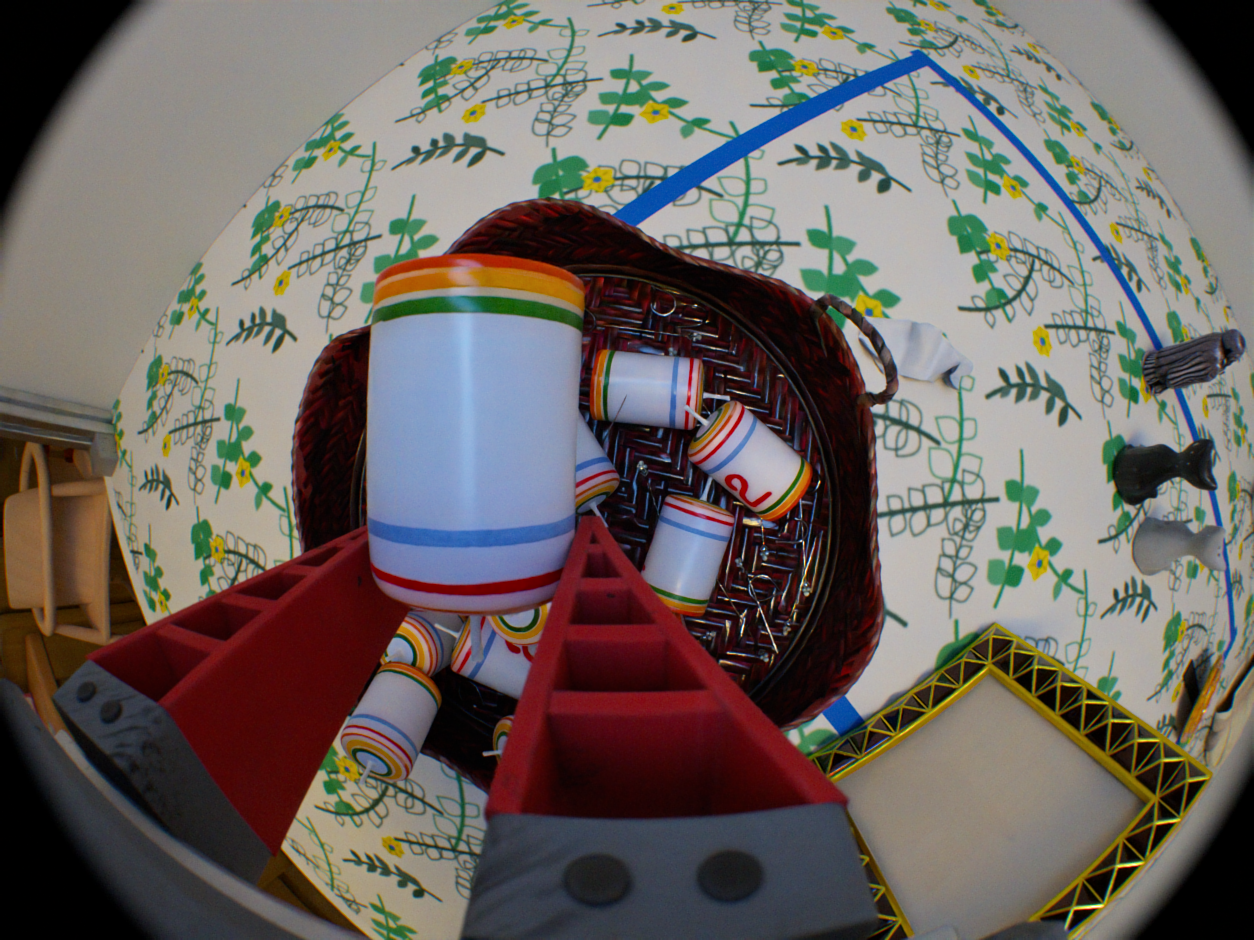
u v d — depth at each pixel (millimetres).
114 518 359
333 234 345
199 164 273
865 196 312
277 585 72
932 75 316
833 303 213
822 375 268
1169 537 227
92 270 229
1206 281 270
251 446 336
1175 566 261
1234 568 242
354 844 303
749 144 321
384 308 74
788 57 327
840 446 277
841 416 265
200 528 337
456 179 338
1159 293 280
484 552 76
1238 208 153
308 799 310
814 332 249
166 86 166
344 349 264
